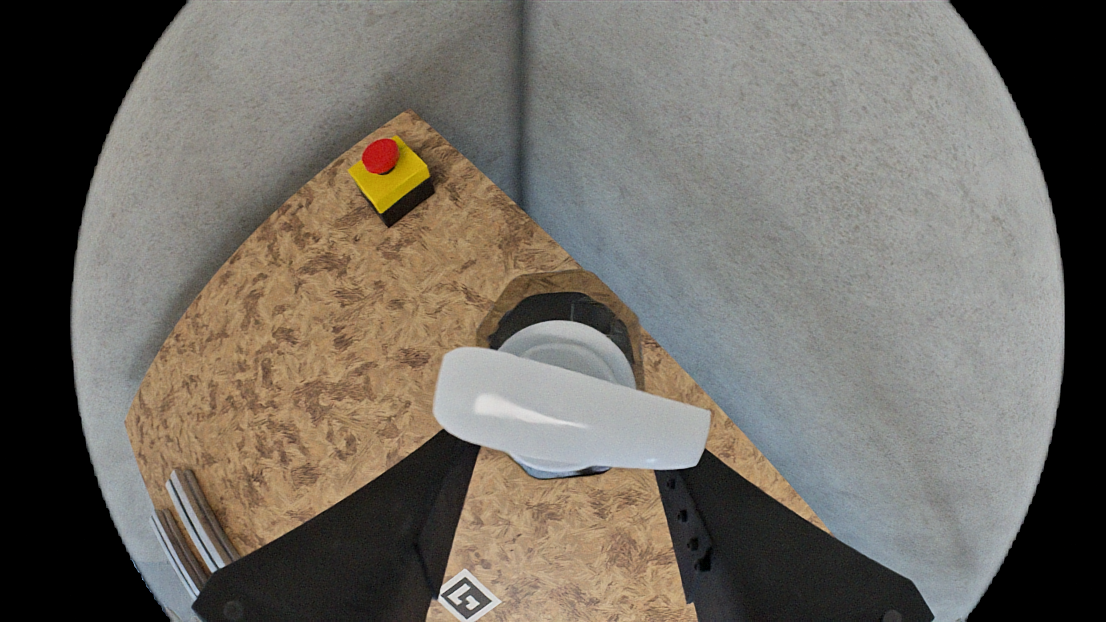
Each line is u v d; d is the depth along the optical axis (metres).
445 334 0.383
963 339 0.281
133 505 0.370
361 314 0.379
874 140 0.266
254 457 0.320
